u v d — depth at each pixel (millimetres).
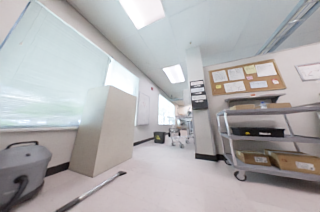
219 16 1453
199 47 1966
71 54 1253
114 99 1283
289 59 1414
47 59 1043
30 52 939
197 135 1533
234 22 1538
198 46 1982
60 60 1141
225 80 1667
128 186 809
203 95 1562
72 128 1177
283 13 1411
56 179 907
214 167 1166
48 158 749
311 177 726
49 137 1003
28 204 627
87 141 1101
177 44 1968
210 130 1480
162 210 586
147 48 2071
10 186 572
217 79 1725
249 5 1317
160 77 3377
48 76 1039
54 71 1090
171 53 2221
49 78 1045
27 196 620
